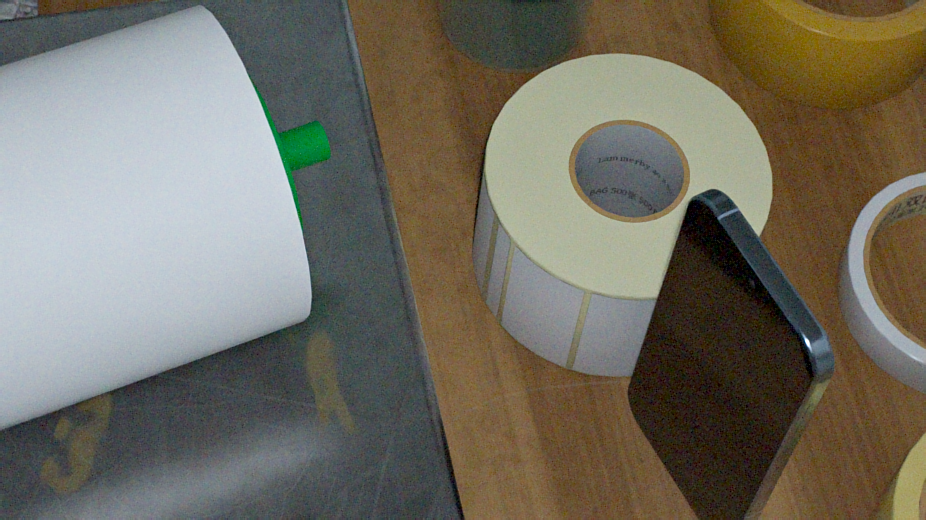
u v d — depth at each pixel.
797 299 0.575
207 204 0.534
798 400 0.588
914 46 0.774
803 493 0.712
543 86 0.719
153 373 0.571
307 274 0.556
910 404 0.734
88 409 0.599
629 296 0.677
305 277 0.557
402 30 0.805
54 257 0.523
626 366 0.723
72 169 0.526
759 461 0.632
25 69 0.549
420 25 0.807
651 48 0.810
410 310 0.625
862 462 0.720
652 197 0.744
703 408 0.657
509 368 0.729
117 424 0.597
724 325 0.614
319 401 0.606
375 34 0.803
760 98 0.801
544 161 0.703
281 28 0.677
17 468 0.587
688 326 0.640
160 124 0.534
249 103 0.540
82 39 0.668
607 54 0.729
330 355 0.614
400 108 0.785
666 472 0.712
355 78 0.669
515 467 0.709
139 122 0.533
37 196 0.522
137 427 0.597
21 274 0.520
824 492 0.713
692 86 0.725
